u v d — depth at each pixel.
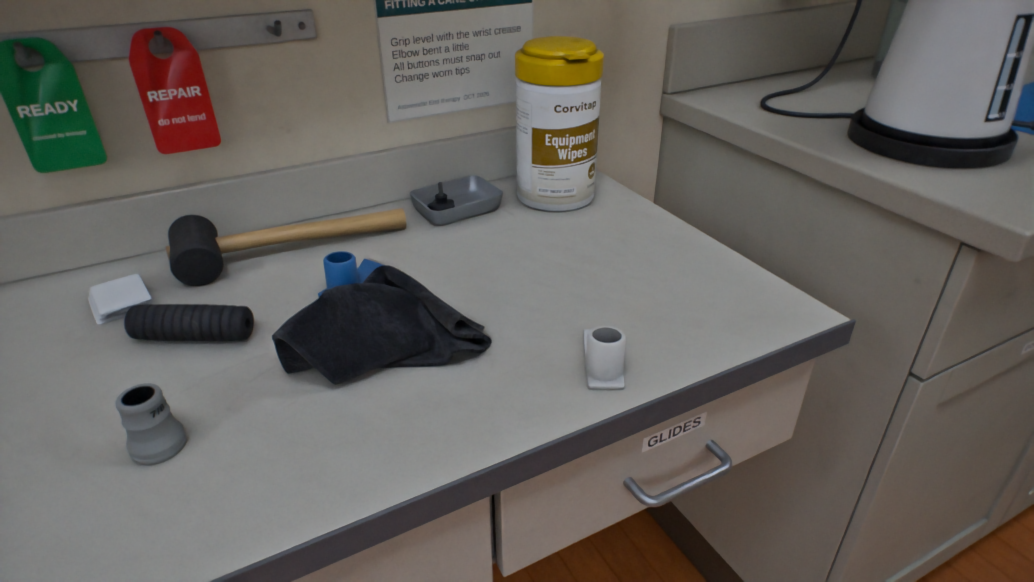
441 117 0.884
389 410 0.547
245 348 0.619
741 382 0.605
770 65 1.103
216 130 0.724
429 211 0.819
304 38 0.748
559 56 0.763
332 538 0.447
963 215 0.683
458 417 0.540
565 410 0.546
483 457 0.503
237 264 0.751
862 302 0.828
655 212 0.860
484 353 0.611
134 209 0.743
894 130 0.793
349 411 0.546
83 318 0.662
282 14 0.726
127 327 0.611
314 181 0.826
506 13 0.857
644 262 0.751
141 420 0.481
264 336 0.635
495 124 0.928
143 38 0.655
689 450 0.648
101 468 0.497
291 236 0.759
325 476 0.488
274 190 0.807
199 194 0.768
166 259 0.762
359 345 0.571
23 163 0.688
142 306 0.618
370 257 0.764
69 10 0.647
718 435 0.661
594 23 0.927
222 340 0.620
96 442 0.519
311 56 0.770
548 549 0.610
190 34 0.695
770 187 0.909
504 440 0.518
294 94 0.781
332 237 0.806
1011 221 0.655
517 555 0.591
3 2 0.622
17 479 0.489
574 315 0.662
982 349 0.825
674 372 0.587
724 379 0.589
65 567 0.427
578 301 0.684
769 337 0.630
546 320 0.655
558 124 0.797
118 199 0.734
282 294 0.698
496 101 0.909
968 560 1.359
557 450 0.521
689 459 0.656
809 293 0.898
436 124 0.885
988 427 1.007
